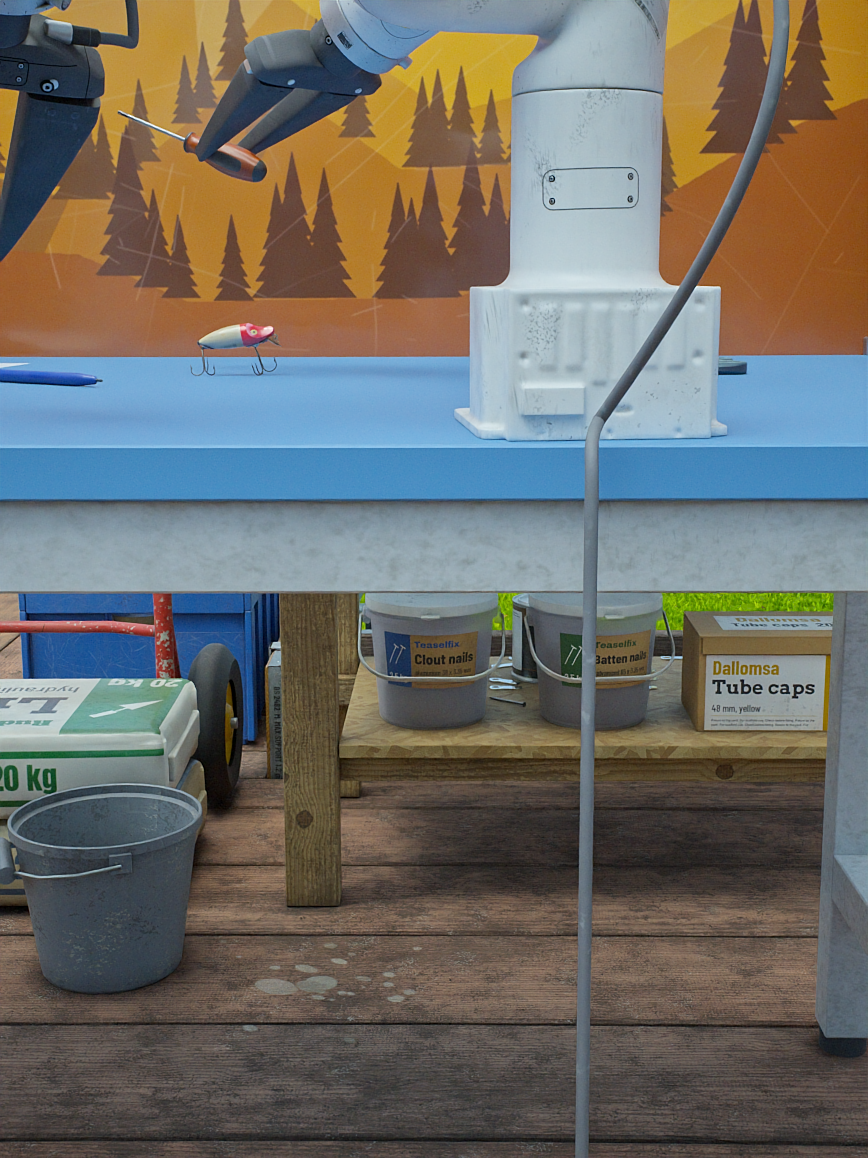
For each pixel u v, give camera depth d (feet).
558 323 2.524
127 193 5.059
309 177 5.043
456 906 6.686
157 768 6.492
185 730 6.949
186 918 6.580
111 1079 5.280
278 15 4.948
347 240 5.080
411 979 6.003
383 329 5.135
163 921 5.922
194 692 7.304
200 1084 5.243
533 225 2.663
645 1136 4.929
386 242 5.080
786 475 2.519
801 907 6.674
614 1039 5.535
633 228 2.645
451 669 6.681
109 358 5.082
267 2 4.940
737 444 2.514
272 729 8.358
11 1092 5.204
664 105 4.987
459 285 5.104
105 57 4.979
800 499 2.530
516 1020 5.683
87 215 5.075
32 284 5.120
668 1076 5.285
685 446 2.513
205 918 6.579
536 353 2.530
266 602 9.550
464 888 6.881
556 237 2.639
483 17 2.578
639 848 7.354
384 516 2.573
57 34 2.715
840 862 5.196
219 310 5.129
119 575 2.597
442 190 5.046
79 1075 5.308
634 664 6.701
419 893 6.827
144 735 6.479
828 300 5.101
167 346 5.154
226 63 4.978
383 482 2.529
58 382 3.843
